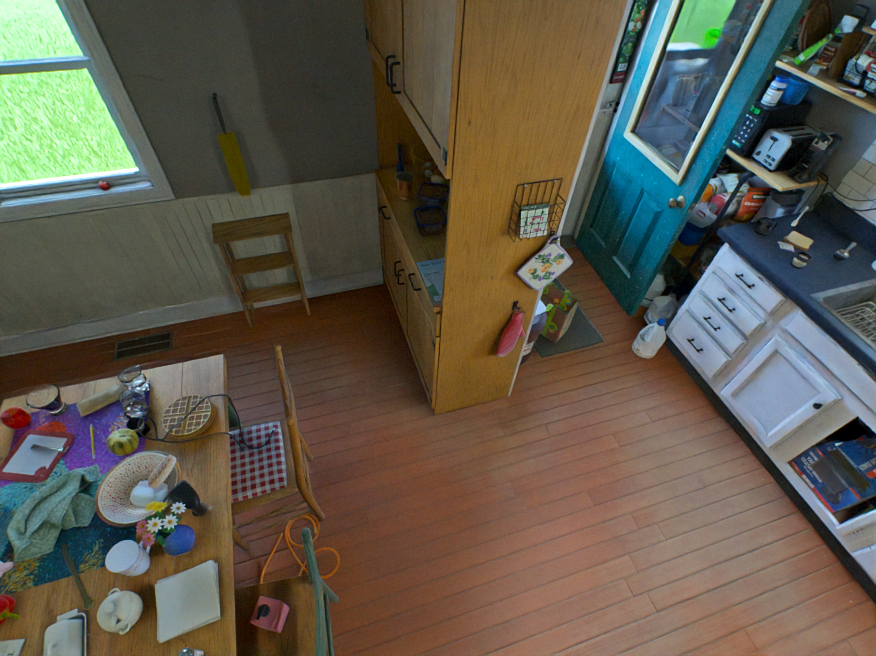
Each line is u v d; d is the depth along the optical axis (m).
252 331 2.949
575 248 3.600
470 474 2.373
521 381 2.762
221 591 1.327
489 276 1.827
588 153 3.131
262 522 2.186
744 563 2.135
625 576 2.082
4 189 2.156
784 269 2.104
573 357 2.894
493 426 2.558
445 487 2.324
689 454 2.485
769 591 2.062
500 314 2.043
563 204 1.653
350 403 2.625
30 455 1.571
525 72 1.240
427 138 1.514
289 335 2.937
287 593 1.601
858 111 2.157
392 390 2.691
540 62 1.232
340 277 3.124
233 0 1.850
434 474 2.367
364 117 2.365
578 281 3.354
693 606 2.013
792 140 2.219
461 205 1.516
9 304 2.550
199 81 2.025
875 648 1.933
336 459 2.403
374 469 2.374
